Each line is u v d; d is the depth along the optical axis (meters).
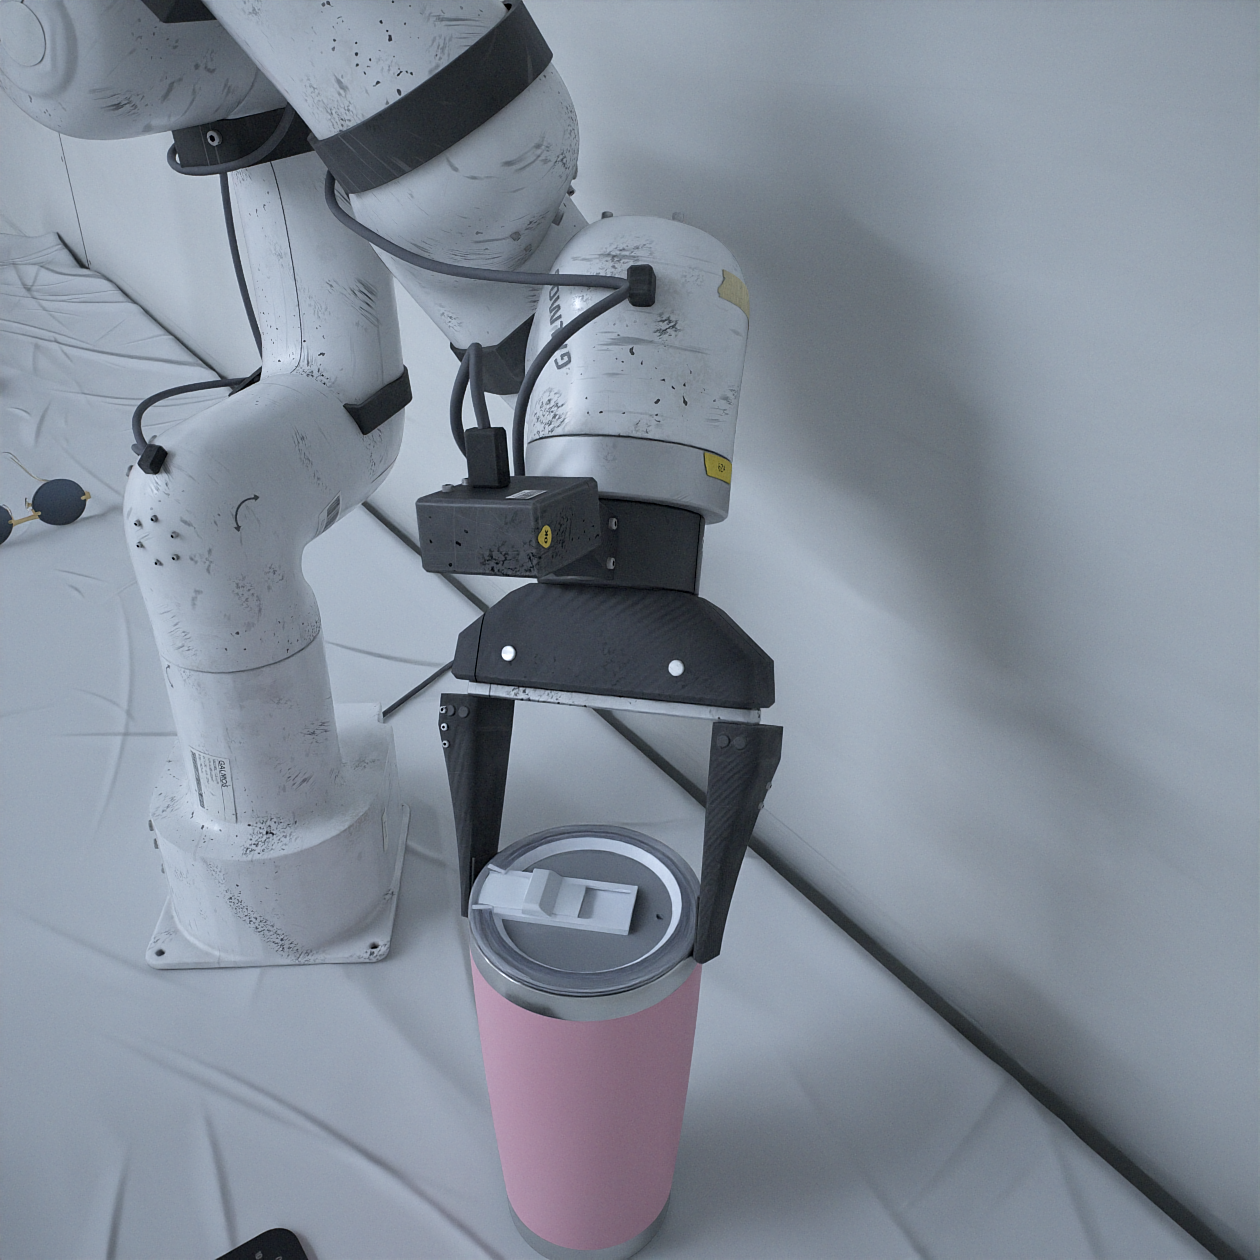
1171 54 0.382
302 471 0.551
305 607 0.573
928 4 0.452
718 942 0.418
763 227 0.565
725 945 0.640
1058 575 0.480
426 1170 0.529
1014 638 0.509
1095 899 0.514
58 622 0.936
